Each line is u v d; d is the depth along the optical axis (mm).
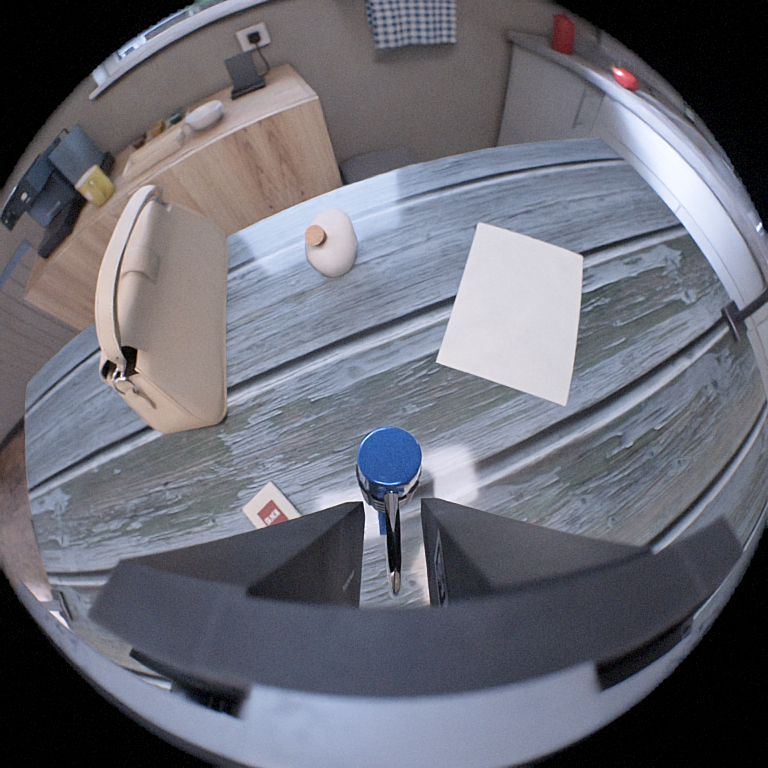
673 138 360
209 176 565
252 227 403
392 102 871
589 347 294
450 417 294
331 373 322
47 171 358
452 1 421
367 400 309
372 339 327
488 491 269
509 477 270
